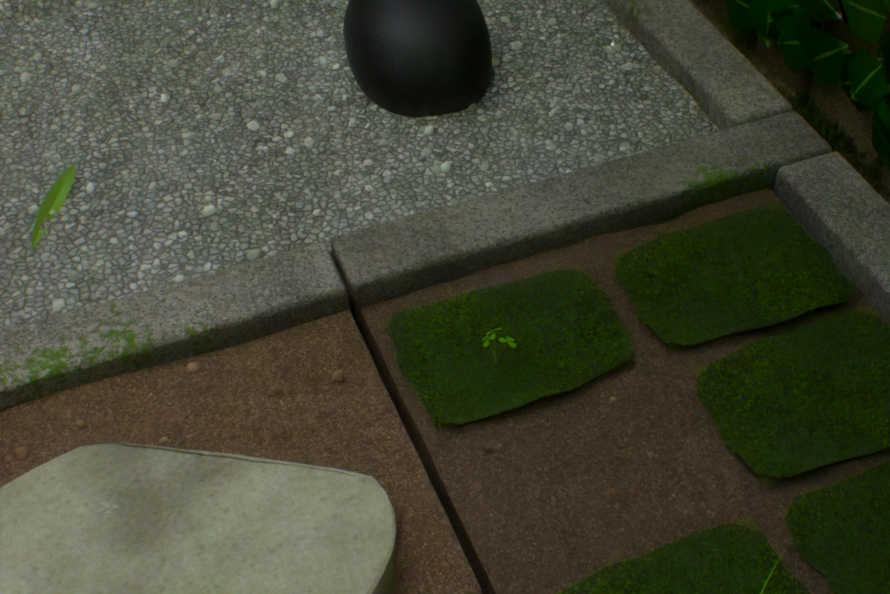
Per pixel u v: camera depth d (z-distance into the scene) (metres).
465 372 0.784
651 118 0.982
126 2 1.111
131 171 0.940
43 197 0.924
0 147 0.966
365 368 0.803
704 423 0.765
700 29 1.040
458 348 0.799
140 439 0.761
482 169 0.941
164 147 0.962
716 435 0.758
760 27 1.072
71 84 1.025
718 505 0.723
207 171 0.941
